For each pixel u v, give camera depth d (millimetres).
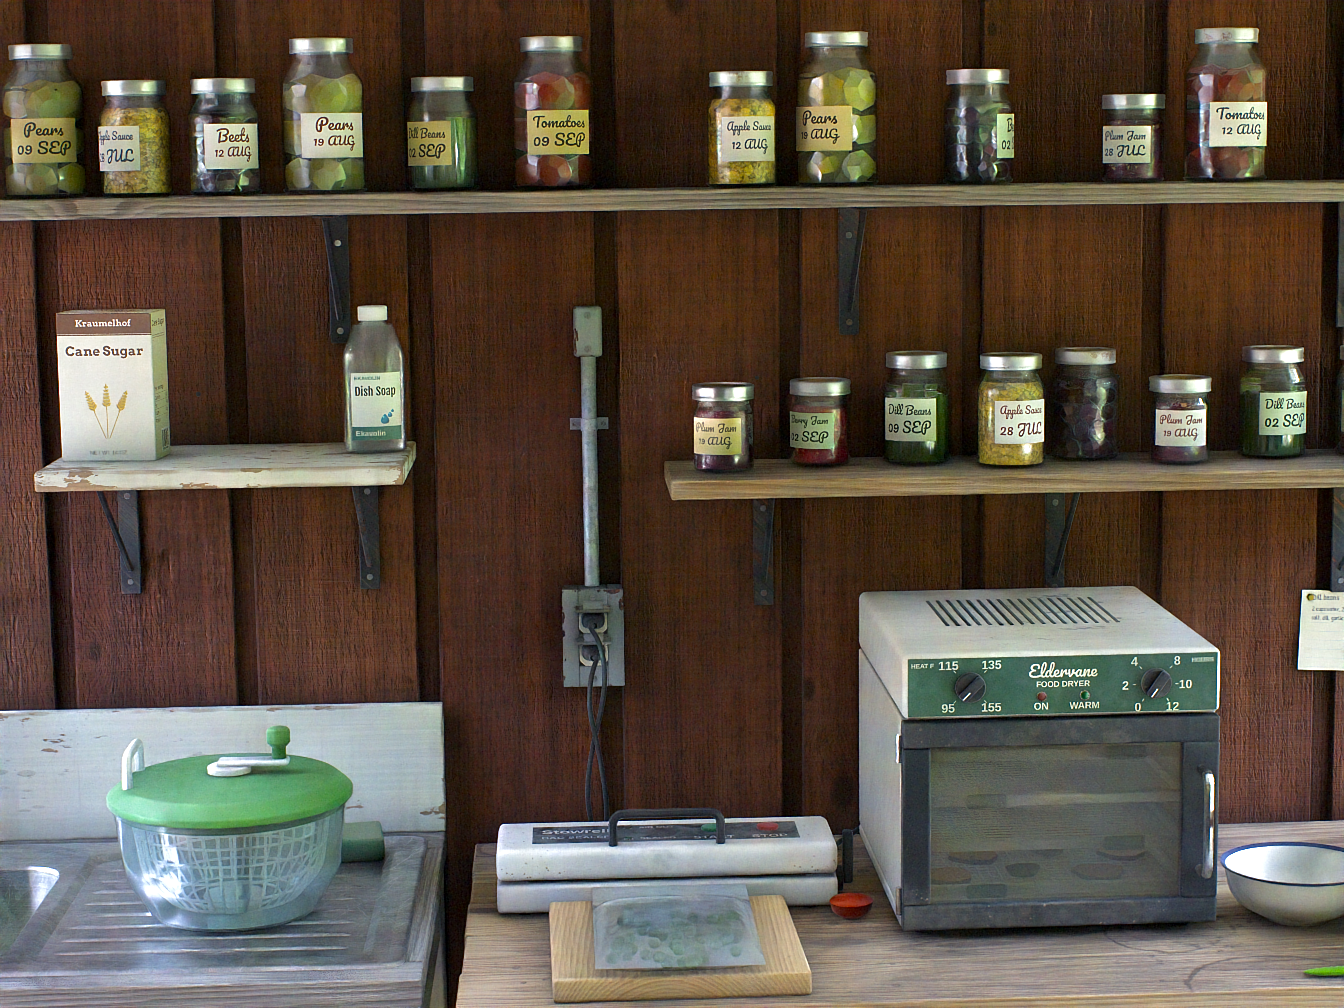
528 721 3112
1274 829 3125
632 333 3053
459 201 2804
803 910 2821
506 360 3051
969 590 3036
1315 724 3169
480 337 3046
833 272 3055
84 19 2974
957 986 2555
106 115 2843
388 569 3079
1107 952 2655
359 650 3091
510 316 3044
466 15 2993
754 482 2882
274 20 2985
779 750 3131
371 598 3083
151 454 2887
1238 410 3027
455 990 3155
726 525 3090
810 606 3109
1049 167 3050
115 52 2981
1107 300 3075
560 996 2516
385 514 3070
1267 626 3139
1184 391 2941
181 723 3062
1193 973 2582
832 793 3142
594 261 3041
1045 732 2667
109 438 2887
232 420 3057
